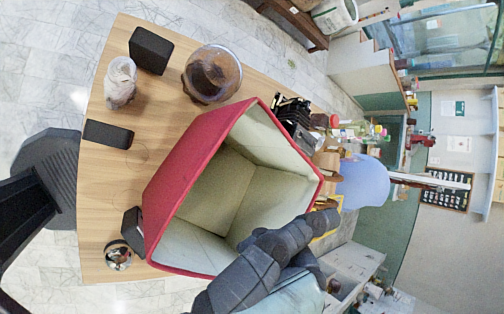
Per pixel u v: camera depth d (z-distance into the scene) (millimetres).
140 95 376
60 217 615
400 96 2043
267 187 491
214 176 492
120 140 274
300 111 531
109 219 364
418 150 2568
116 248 348
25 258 619
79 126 806
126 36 328
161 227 188
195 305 81
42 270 684
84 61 757
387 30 4067
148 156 408
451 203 1997
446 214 2042
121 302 1015
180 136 450
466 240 1695
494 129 1458
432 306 1803
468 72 1711
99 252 350
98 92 318
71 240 815
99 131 250
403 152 2473
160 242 245
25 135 616
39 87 627
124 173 378
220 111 307
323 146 863
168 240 268
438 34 4924
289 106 554
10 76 504
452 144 2079
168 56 303
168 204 214
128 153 379
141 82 372
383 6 1295
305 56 1867
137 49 280
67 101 742
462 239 1751
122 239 382
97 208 345
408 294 2206
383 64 1527
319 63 2043
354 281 1982
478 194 1666
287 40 1670
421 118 2545
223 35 1258
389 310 1893
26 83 574
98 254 348
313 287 91
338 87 2385
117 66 220
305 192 396
